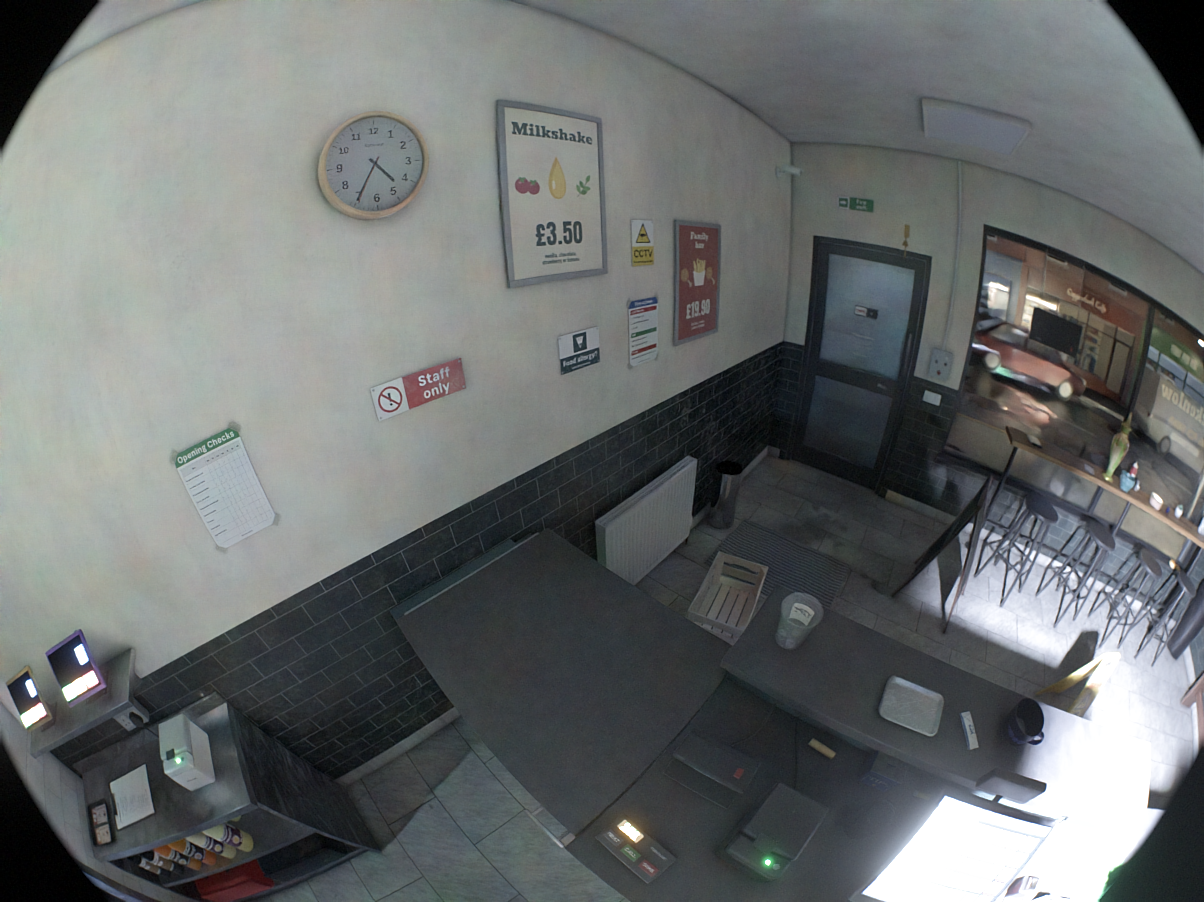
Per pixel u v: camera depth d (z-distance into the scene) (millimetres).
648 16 866
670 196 1600
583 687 982
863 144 1964
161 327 484
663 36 1019
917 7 377
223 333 622
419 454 1156
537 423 1482
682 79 1370
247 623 803
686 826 614
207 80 292
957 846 230
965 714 492
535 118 1000
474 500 1371
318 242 732
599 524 1875
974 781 348
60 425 275
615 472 1947
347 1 418
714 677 981
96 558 385
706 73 1358
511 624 1180
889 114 1299
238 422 711
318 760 1047
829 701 642
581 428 1669
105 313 340
